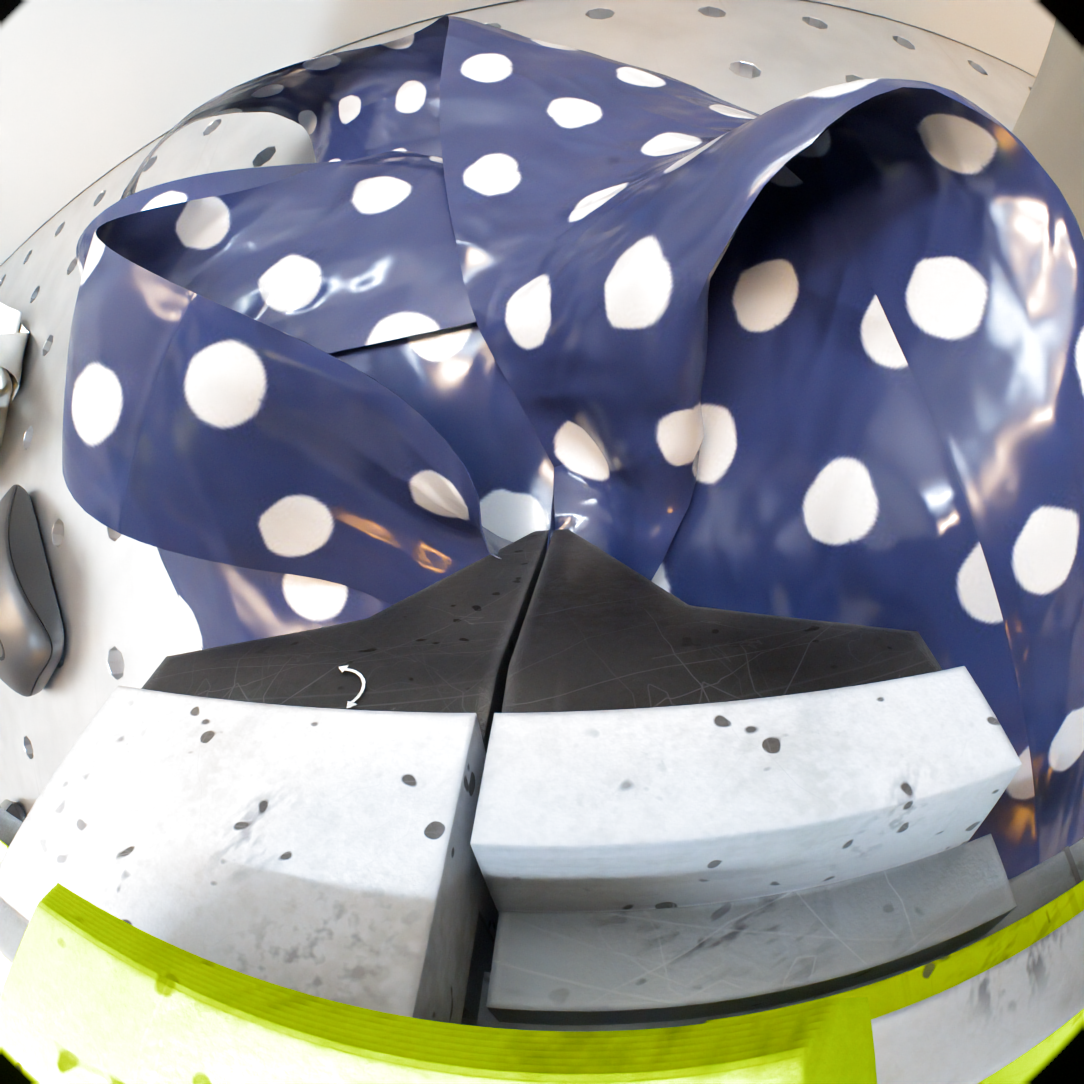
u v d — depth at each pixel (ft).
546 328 0.304
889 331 0.220
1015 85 0.388
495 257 0.335
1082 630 0.177
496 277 0.332
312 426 0.269
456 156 0.352
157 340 0.222
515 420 0.361
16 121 0.437
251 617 0.358
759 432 0.296
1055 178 0.223
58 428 0.634
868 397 0.234
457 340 0.346
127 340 0.219
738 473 0.306
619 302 0.243
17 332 0.703
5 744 0.618
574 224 0.314
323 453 0.283
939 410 0.200
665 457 0.290
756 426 0.298
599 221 0.282
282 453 0.275
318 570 0.335
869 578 0.239
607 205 0.289
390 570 0.349
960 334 0.186
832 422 0.255
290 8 0.502
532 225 0.337
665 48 0.505
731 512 0.308
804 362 0.272
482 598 0.215
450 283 0.339
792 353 0.279
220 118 0.657
